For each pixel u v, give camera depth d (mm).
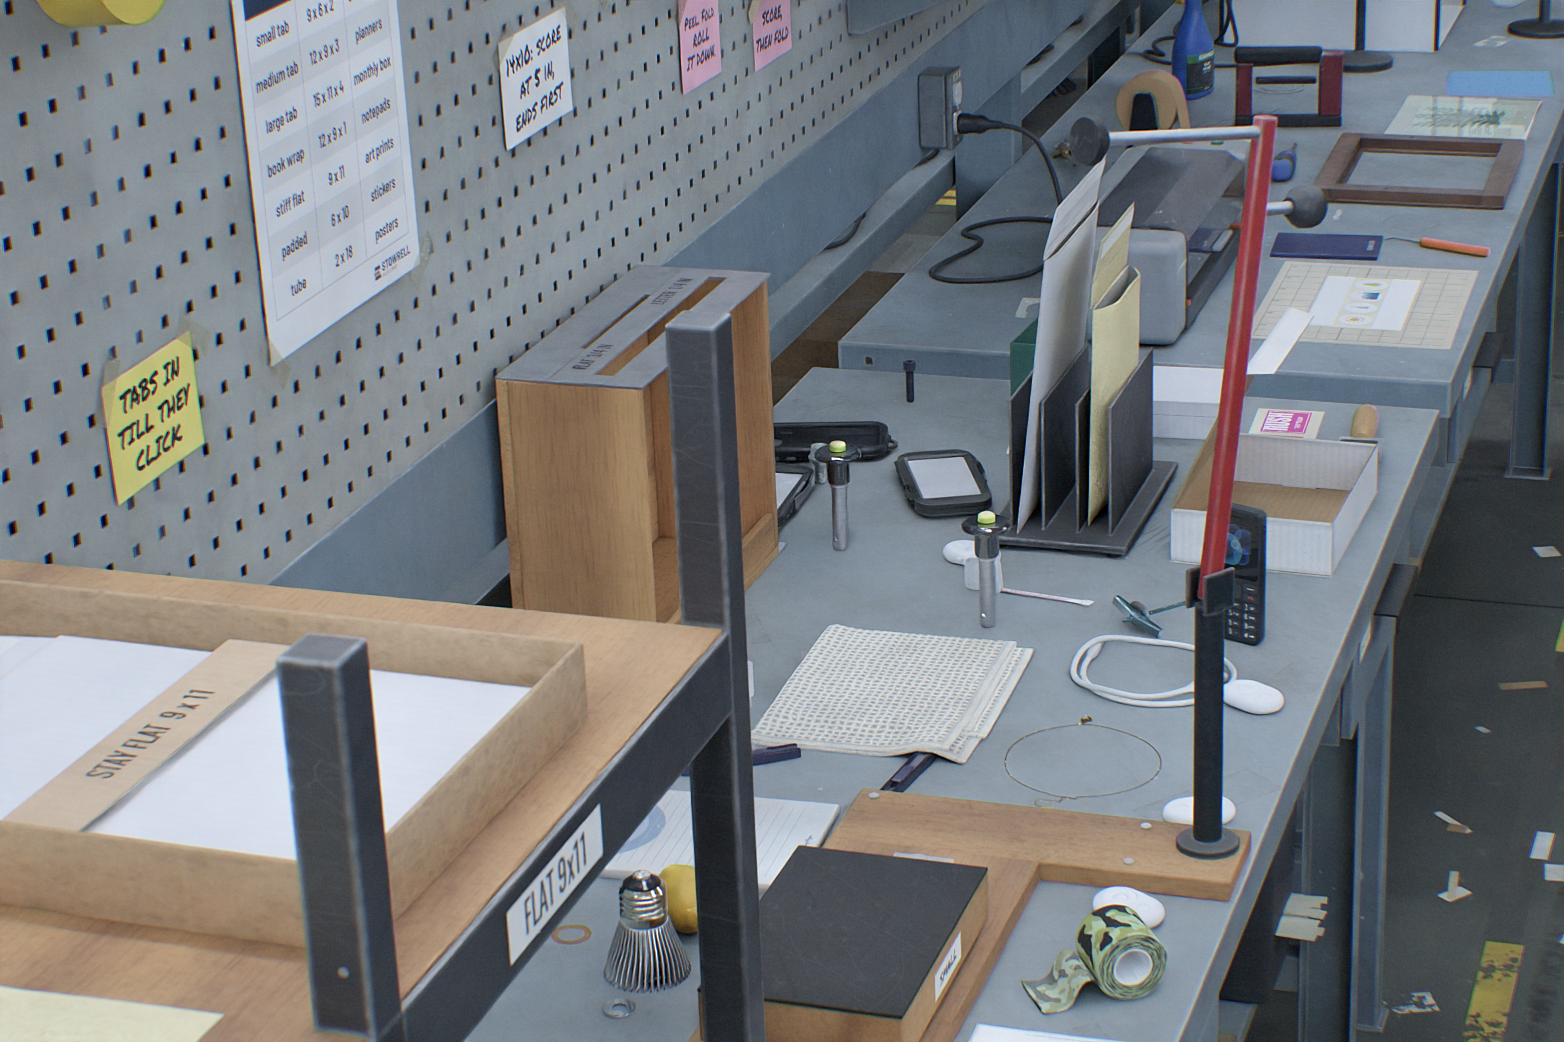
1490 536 5633
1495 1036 4036
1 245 2112
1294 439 3360
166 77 2301
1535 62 5152
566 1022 2382
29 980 1450
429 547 2802
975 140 4698
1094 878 2549
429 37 2722
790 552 3259
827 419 3642
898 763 2781
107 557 2275
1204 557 2483
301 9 2485
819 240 3809
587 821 1613
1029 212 4427
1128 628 3042
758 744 2828
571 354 2925
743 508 3236
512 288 2936
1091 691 2908
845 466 3223
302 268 2522
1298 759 2778
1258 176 2393
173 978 1446
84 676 1714
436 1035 1453
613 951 2432
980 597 3048
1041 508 3308
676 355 1753
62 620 1787
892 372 3792
